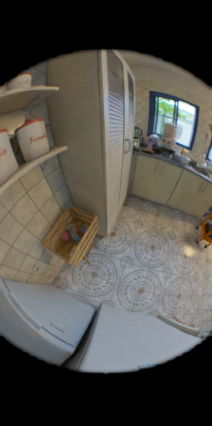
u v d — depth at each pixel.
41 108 0.221
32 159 0.280
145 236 1.253
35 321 0.116
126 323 0.330
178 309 0.479
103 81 0.115
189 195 1.148
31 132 0.197
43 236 0.638
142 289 0.798
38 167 0.439
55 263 0.852
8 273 0.308
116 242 1.223
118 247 1.177
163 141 1.000
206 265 0.755
